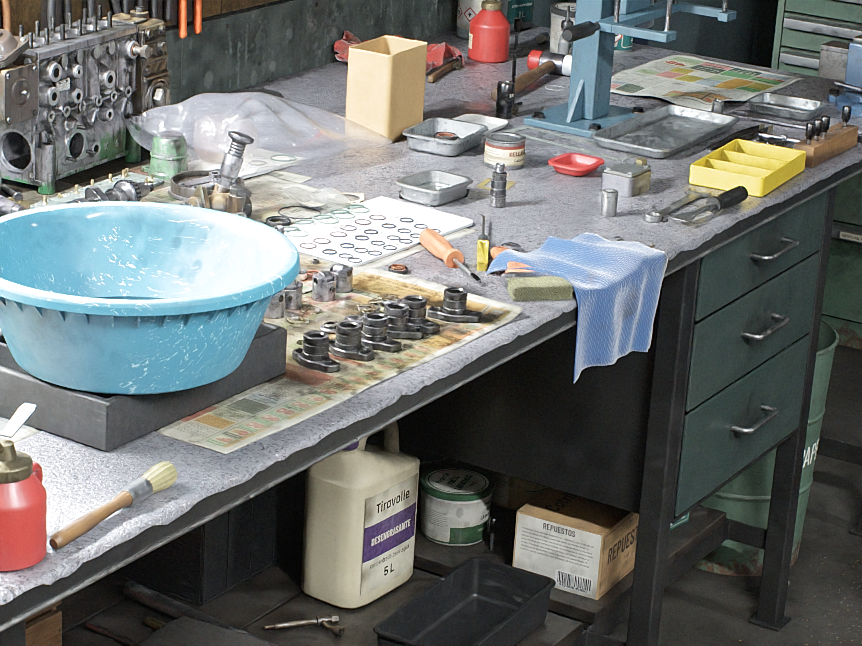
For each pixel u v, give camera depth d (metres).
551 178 3.557
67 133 3.335
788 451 4.002
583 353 3.046
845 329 5.598
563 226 3.311
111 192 3.204
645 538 3.541
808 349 3.925
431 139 3.632
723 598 4.215
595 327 3.049
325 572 3.632
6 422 2.470
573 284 3.002
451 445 3.747
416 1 4.445
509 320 2.890
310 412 2.553
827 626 4.131
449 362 2.742
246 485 2.399
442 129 3.762
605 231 3.299
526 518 3.750
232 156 3.217
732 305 3.563
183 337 2.372
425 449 3.778
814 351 3.954
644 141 3.808
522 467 3.682
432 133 3.753
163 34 3.508
